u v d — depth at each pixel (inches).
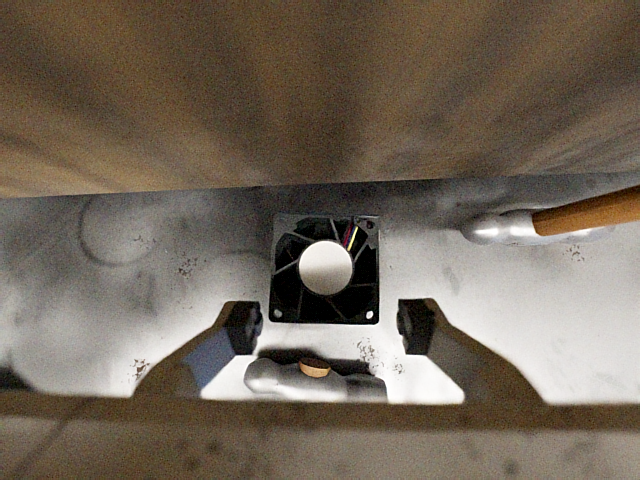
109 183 5.43
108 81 2.73
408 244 7.02
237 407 2.03
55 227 6.60
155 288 6.47
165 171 5.04
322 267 4.74
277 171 5.41
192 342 3.10
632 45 2.66
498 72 2.97
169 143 4.04
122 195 6.84
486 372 2.43
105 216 6.71
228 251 6.73
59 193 5.78
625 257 7.30
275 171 5.40
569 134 4.56
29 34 2.15
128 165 4.68
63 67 2.50
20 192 5.56
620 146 5.19
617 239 7.39
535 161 5.74
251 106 3.30
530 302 6.92
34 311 6.22
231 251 6.73
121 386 6.04
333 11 2.16
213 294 6.52
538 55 2.74
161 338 6.27
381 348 6.51
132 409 2.06
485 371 2.44
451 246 7.08
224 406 2.04
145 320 6.32
